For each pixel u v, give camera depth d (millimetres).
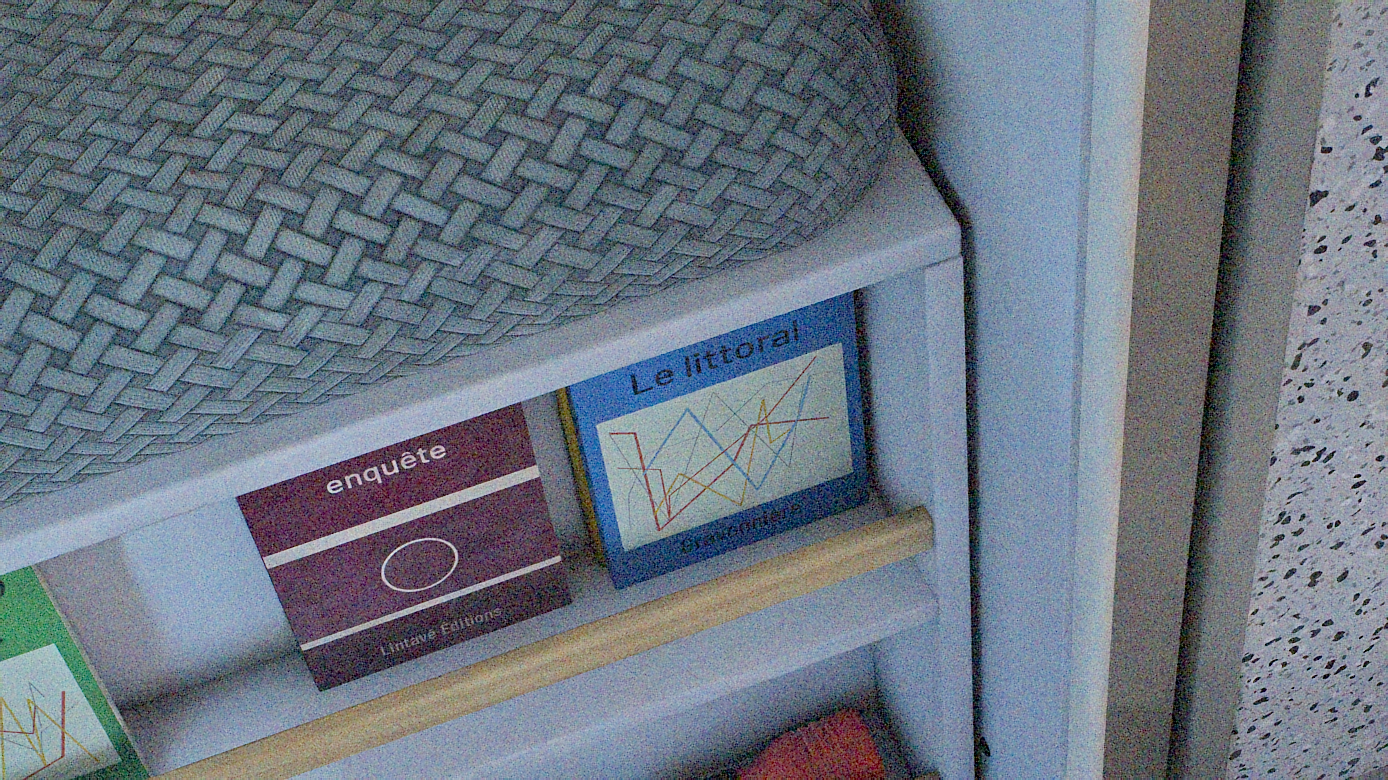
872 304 935
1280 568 982
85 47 782
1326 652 1052
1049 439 851
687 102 768
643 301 822
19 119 763
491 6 783
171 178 747
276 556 923
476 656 1005
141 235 738
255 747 919
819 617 1009
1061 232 759
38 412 740
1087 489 844
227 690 1001
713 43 774
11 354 730
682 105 768
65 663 897
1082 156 720
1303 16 730
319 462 802
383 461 905
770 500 1013
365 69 770
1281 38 734
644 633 949
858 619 1008
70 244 735
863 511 1039
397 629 985
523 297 779
